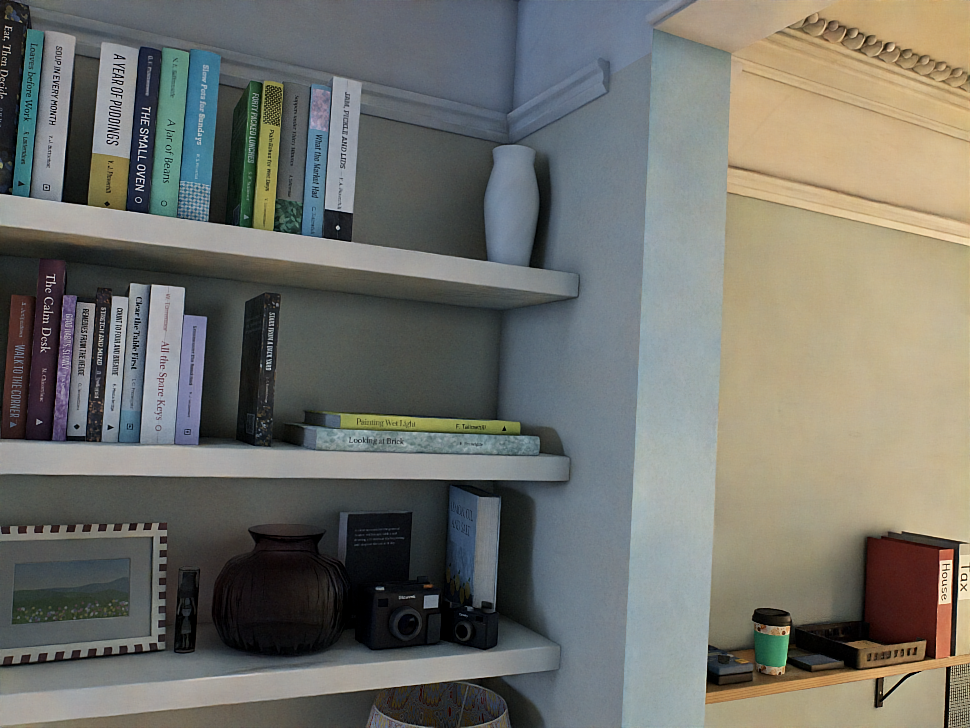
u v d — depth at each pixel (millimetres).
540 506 1565
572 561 1454
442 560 1691
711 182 1398
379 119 1648
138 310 1230
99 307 1203
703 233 1388
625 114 1403
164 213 1221
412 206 1676
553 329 1567
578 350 1484
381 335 1642
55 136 1158
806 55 2088
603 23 1484
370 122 1639
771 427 2104
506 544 1674
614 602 1335
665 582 1339
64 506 1384
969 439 2466
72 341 1175
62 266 1178
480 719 1593
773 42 2035
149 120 1212
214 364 1498
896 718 2300
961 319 2459
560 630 1472
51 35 1158
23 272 1363
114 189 1190
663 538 1338
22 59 1142
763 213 2106
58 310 1175
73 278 1397
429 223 1692
